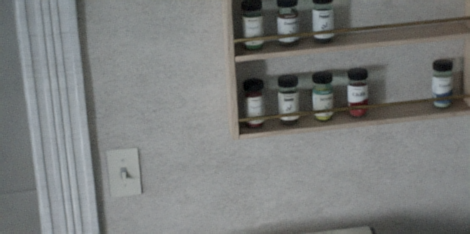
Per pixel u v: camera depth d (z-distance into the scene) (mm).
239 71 2764
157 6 2683
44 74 2683
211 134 2811
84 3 2658
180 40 2718
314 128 2757
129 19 2685
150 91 2752
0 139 3485
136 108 2763
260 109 2746
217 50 2739
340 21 2754
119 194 2827
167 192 2849
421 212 2961
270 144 2841
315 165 2876
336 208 2925
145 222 2869
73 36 2658
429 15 2778
